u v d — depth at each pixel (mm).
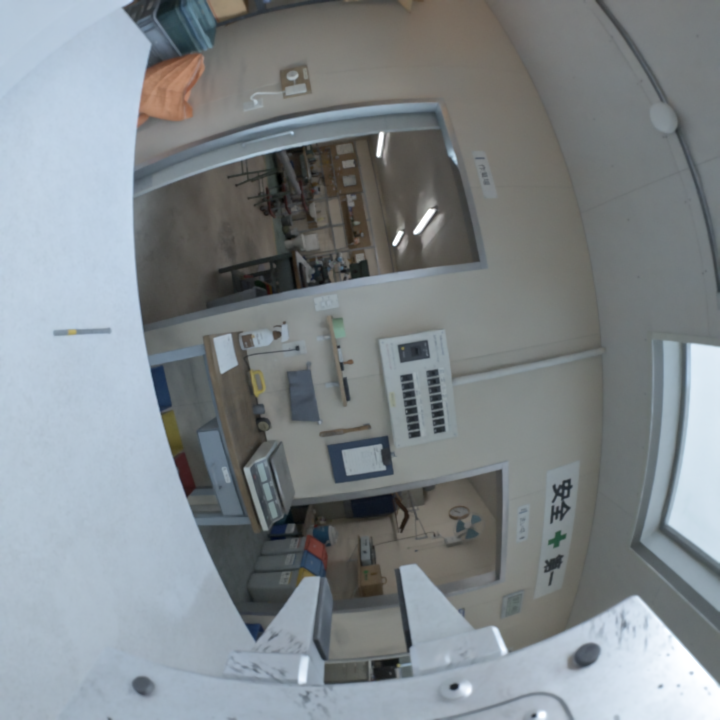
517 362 1760
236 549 2535
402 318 1734
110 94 457
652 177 982
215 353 1333
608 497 1717
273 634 76
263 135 1715
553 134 1608
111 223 546
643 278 1266
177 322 1724
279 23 1507
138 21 851
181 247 2549
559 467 1827
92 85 383
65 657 186
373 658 2004
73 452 388
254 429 1644
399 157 5120
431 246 4493
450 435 1713
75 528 340
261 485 1436
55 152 340
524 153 1629
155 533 541
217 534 2301
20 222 293
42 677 128
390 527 3705
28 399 313
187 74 1302
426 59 1557
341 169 7892
